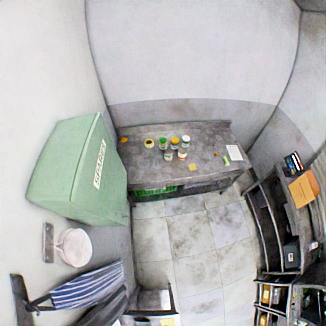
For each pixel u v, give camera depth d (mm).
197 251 1343
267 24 426
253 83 1023
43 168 288
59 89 416
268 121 1489
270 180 1371
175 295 972
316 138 702
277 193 1246
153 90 1053
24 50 125
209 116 1368
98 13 427
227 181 1955
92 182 346
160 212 1686
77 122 415
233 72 939
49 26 172
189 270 1191
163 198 1596
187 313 750
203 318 638
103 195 411
